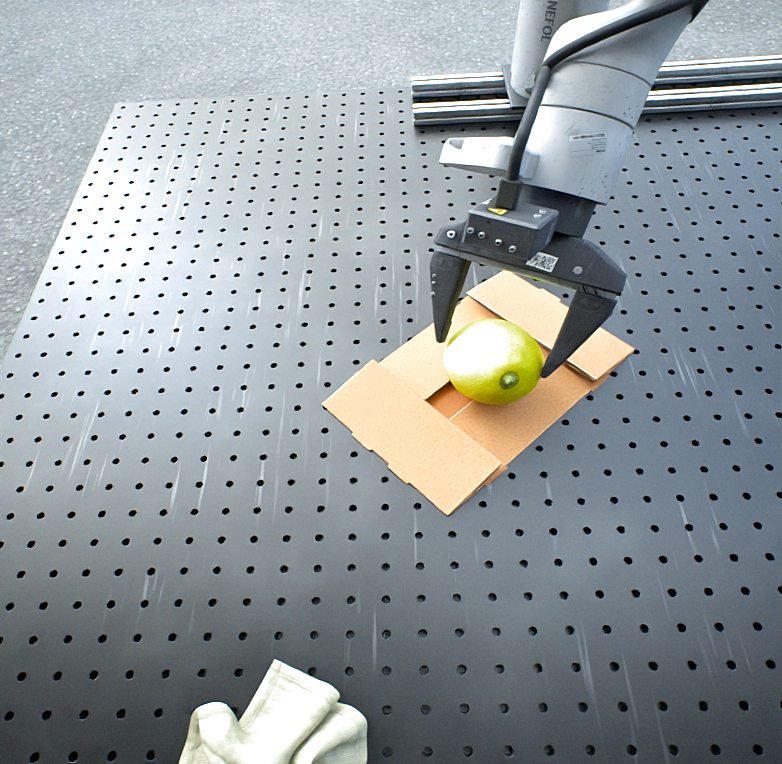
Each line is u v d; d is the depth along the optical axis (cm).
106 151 68.6
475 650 36.7
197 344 51.6
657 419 45.4
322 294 54.1
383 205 60.5
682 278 52.8
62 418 48.1
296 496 43.1
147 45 220.0
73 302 55.3
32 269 155.7
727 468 42.5
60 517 43.2
